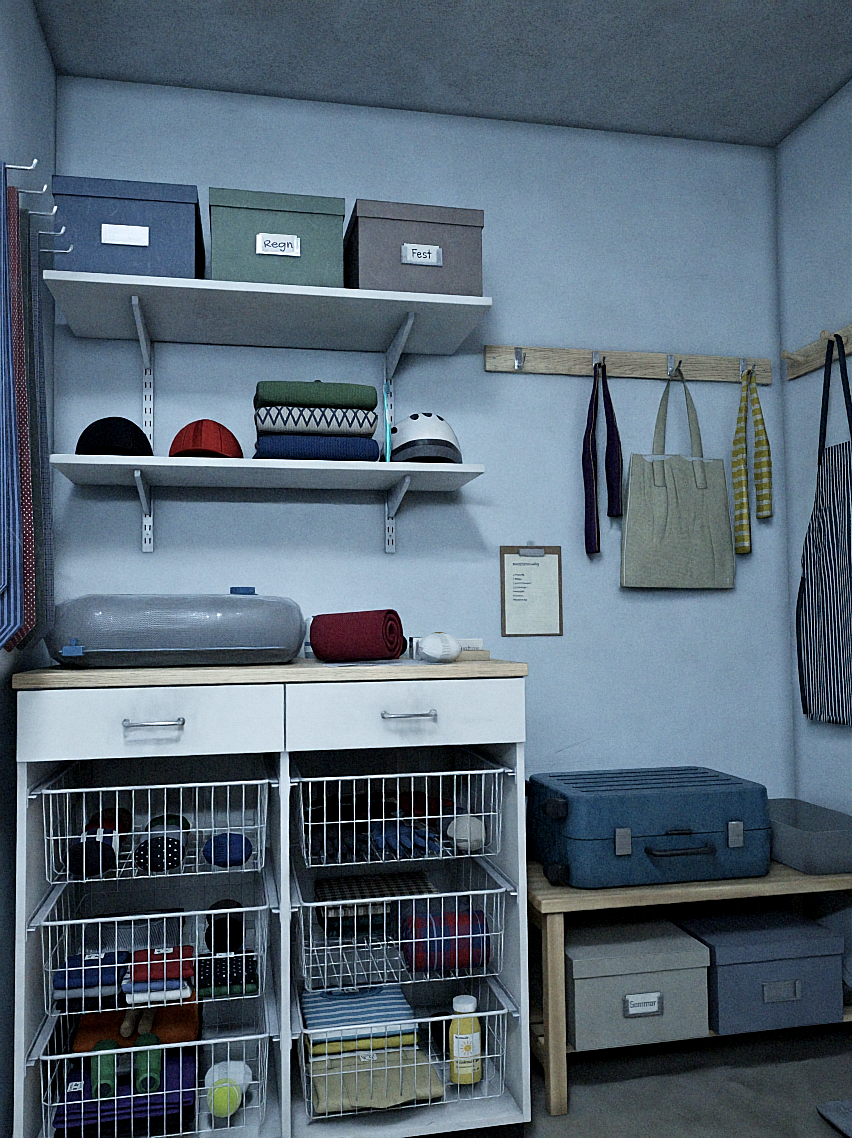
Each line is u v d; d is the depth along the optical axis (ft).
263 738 5.588
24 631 4.699
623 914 7.379
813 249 8.056
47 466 5.269
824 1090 6.572
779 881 6.693
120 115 7.445
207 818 7.224
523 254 8.082
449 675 5.849
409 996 7.468
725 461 8.369
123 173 7.425
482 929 5.989
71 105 7.371
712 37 6.993
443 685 5.831
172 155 7.511
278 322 6.947
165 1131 5.455
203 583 7.379
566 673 7.954
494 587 7.865
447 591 7.780
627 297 8.260
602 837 6.530
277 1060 6.113
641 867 6.589
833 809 7.799
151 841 5.649
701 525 8.075
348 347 7.595
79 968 5.393
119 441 6.621
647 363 8.208
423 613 7.728
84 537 7.214
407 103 7.830
